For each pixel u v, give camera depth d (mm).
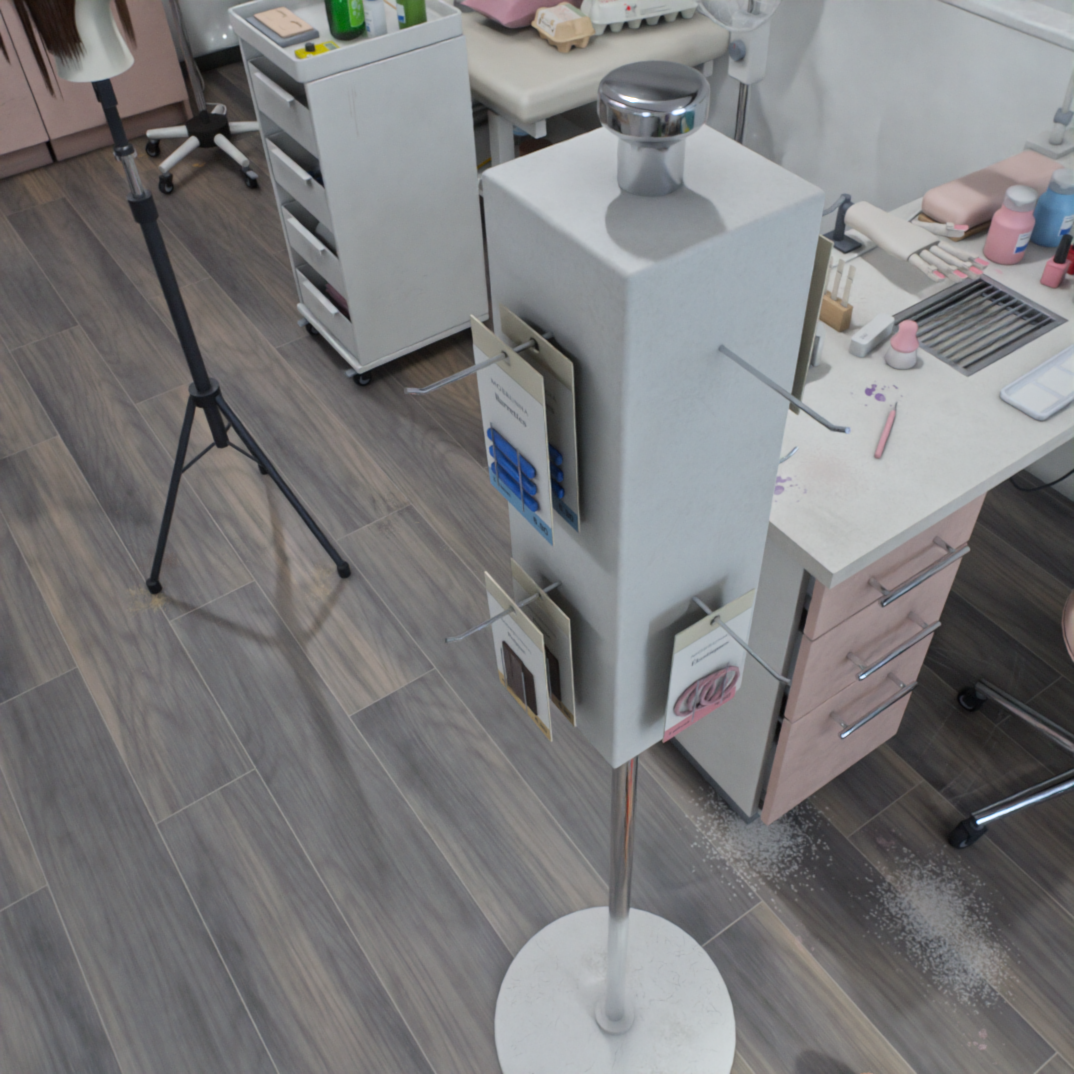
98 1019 1734
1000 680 2125
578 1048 1652
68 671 2216
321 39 2330
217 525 2491
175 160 3516
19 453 2687
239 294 3137
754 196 631
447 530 2456
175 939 1820
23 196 3573
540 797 1981
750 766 1780
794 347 711
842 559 1342
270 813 1977
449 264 2706
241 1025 1720
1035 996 1710
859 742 1853
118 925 1840
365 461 2625
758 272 640
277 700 2149
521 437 704
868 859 1877
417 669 2190
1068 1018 1686
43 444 2708
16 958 1807
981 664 2152
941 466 1450
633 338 610
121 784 2029
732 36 2354
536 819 1951
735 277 630
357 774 2027
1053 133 2003
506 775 2015
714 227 609
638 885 1859
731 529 809
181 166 3679
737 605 833
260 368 2892
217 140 3556
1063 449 2411
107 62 1619
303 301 2932
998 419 1511
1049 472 2472
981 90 2212
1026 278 1743
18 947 1820
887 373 1589
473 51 2610
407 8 2297
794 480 1441
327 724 2106
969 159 2309
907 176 2466
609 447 682
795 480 1441
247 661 2218
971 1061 1647
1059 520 2414
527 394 664
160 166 3492
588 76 2514
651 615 817
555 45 2618
